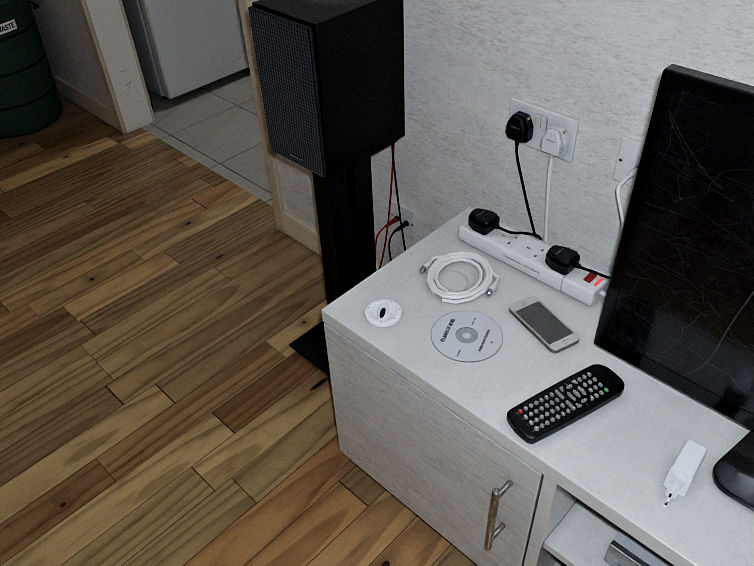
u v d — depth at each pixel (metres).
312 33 1.123
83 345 1.836
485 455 1.038
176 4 2.676
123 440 1.595
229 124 2.754
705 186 0.772
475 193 1.487
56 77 2.947
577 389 1.008
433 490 1.231
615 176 1.203
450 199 1.555
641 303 0.923
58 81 2.944
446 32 1.317
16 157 2.612
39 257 2.135
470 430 1.032
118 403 1.680
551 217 1.367
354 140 1.314
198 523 1.428
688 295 0.863
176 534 1.411
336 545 1.381
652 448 0.946
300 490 1.479
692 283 0.849
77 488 1.502
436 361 1.081
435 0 1.297
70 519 1.446
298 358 1.773
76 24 2.540
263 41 1.218
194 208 2.310
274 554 1.371
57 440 1.602
